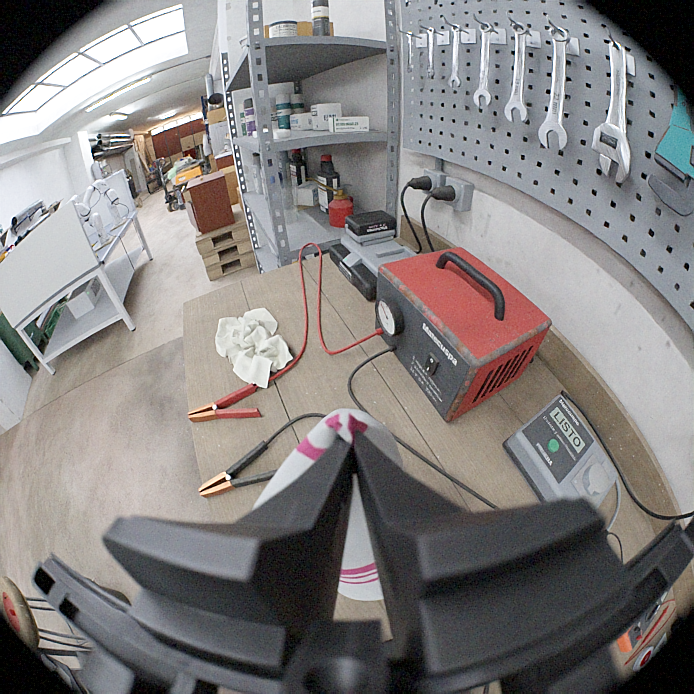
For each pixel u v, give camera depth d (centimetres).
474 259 46.0
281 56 42.9
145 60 127.5
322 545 5.2
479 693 12.3
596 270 33.6
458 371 34.2
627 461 30.6
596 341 38.3
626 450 31.0
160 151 952.2
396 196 81.9
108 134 350.2
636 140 11.7
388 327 46.6
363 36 45.6
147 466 123.9
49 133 121.4
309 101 100.1
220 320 56.5
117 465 121.8
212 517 34.0
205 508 112.1
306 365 52.1
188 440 136.0
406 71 38.1
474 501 34.6
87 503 101.6
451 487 36.4
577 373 41.5
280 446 41.9
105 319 175.9
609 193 21.9
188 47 136.9
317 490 6.0
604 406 36.1
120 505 106.0
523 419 42.4
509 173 38.3
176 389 158.3
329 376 50.3
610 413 34.7
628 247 23.0
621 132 12.1
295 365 52.2
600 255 31.5
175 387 159.3
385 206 90.4
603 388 35.8
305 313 60.5
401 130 63.0
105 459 123.2
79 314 183.3
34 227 174.4
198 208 187.3
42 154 155.1
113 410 146.9
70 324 179.5
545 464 30.8
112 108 226.4
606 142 15.5
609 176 18.9
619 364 33.9
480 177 49.4
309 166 137.3
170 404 151.0
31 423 131.6
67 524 87.6
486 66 23.1
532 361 49.7
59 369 173.5
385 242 68.6
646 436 28.3
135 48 96.7
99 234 158.9
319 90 87.1
